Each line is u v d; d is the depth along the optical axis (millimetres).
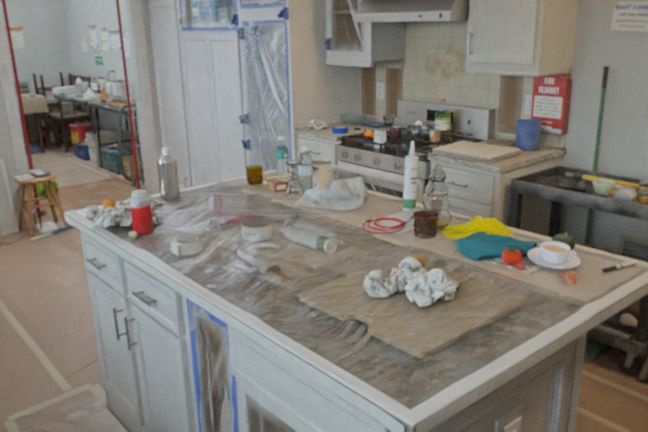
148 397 2334
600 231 3506
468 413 1363
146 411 2364
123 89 7719
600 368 3039
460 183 3386
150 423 2368
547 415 1641
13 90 5100
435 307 1607
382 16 3767
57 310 3801
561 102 3447
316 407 1449
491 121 3843
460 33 3931
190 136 5561
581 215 3573
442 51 4066
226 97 4970
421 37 4174
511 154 3345
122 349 2435
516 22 3243
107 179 7005
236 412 1821
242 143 4842
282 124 4433
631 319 2958
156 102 5932
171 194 2708
